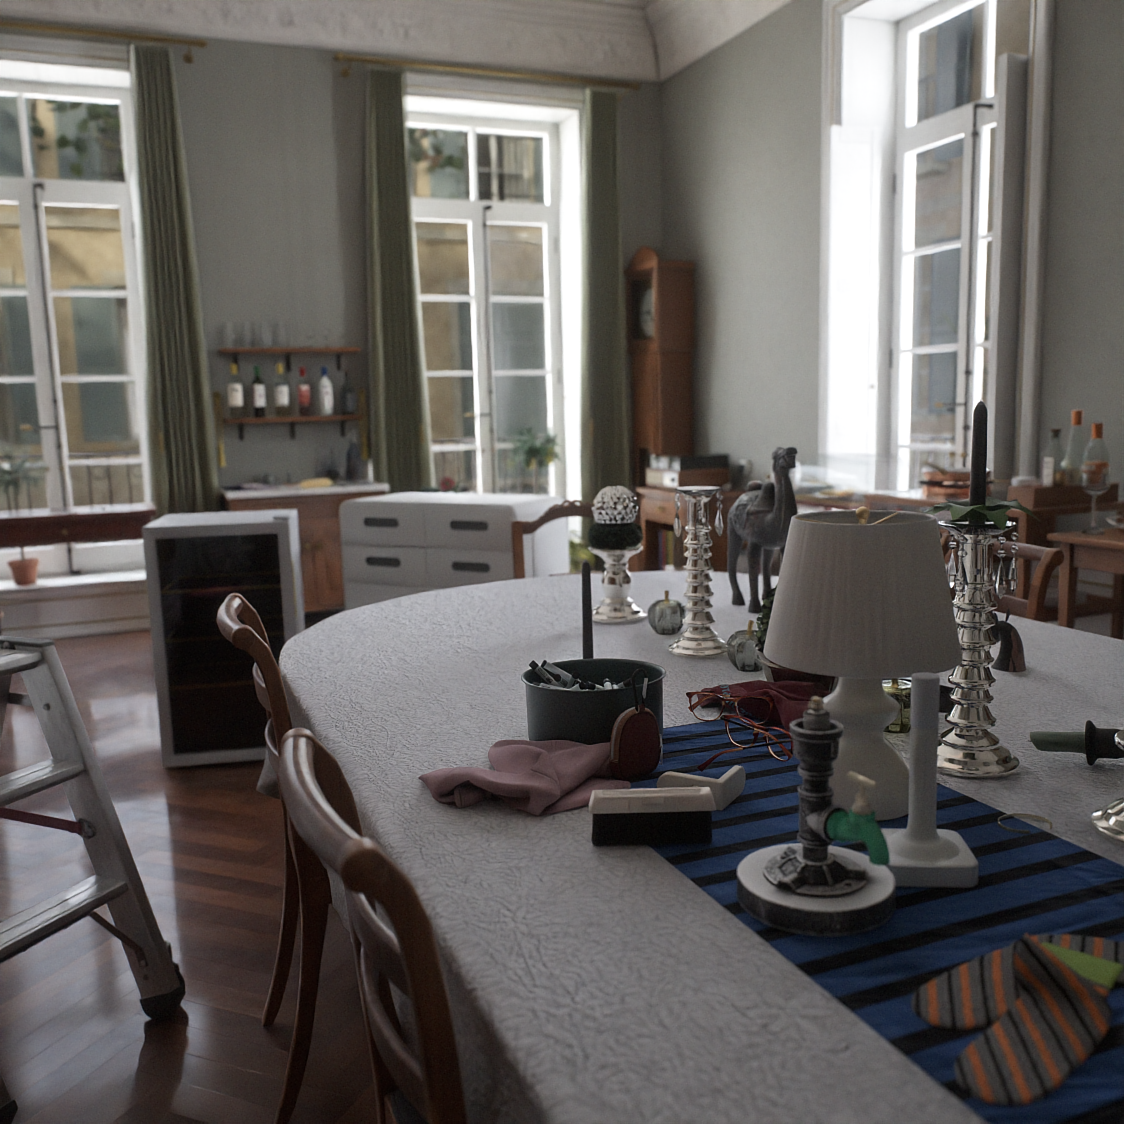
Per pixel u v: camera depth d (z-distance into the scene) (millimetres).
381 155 6187
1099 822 1172
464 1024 938
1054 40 4098
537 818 1256
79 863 2939
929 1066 772
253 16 5960
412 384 6494
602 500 2357
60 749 2165
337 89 6222
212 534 3589
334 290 6363
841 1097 740
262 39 6015
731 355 6451
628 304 7017
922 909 1008
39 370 6072
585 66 6742
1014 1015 825
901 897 1033
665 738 1544
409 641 2241
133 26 5761
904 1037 807
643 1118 720
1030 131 4205
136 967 2167
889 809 1220
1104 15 3887
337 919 2575
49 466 6155
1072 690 1741
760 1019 836
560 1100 744
